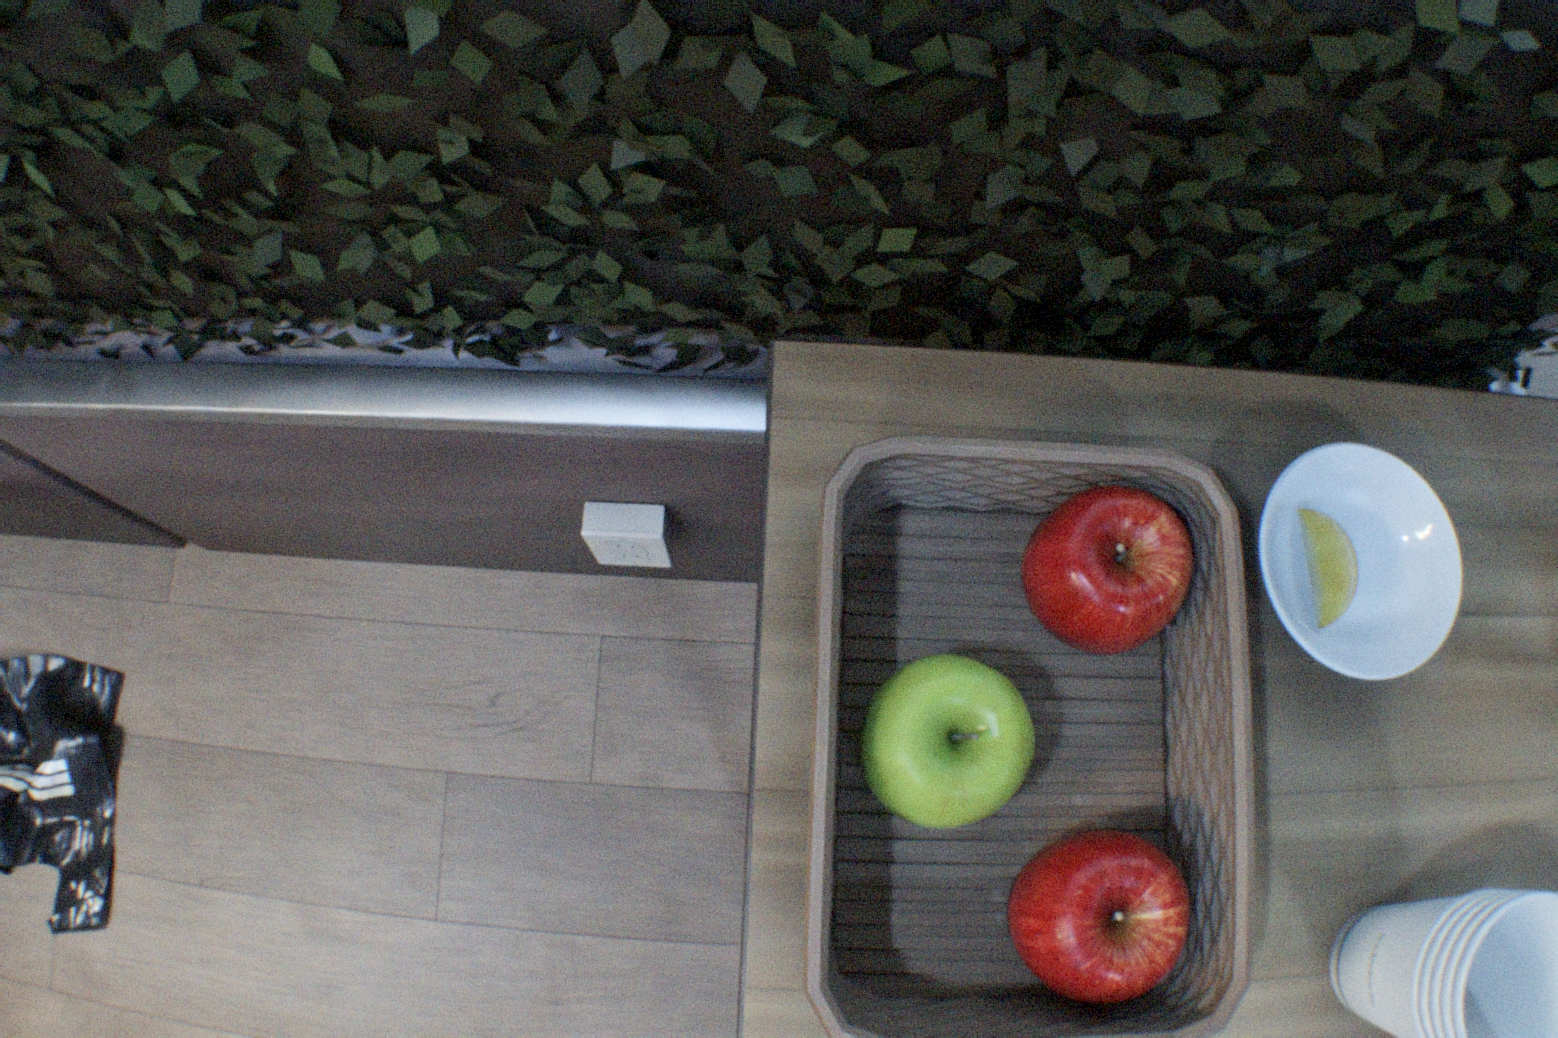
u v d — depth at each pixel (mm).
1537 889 451
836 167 521
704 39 414
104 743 1217
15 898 1149
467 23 422
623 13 414
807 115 469
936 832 462
